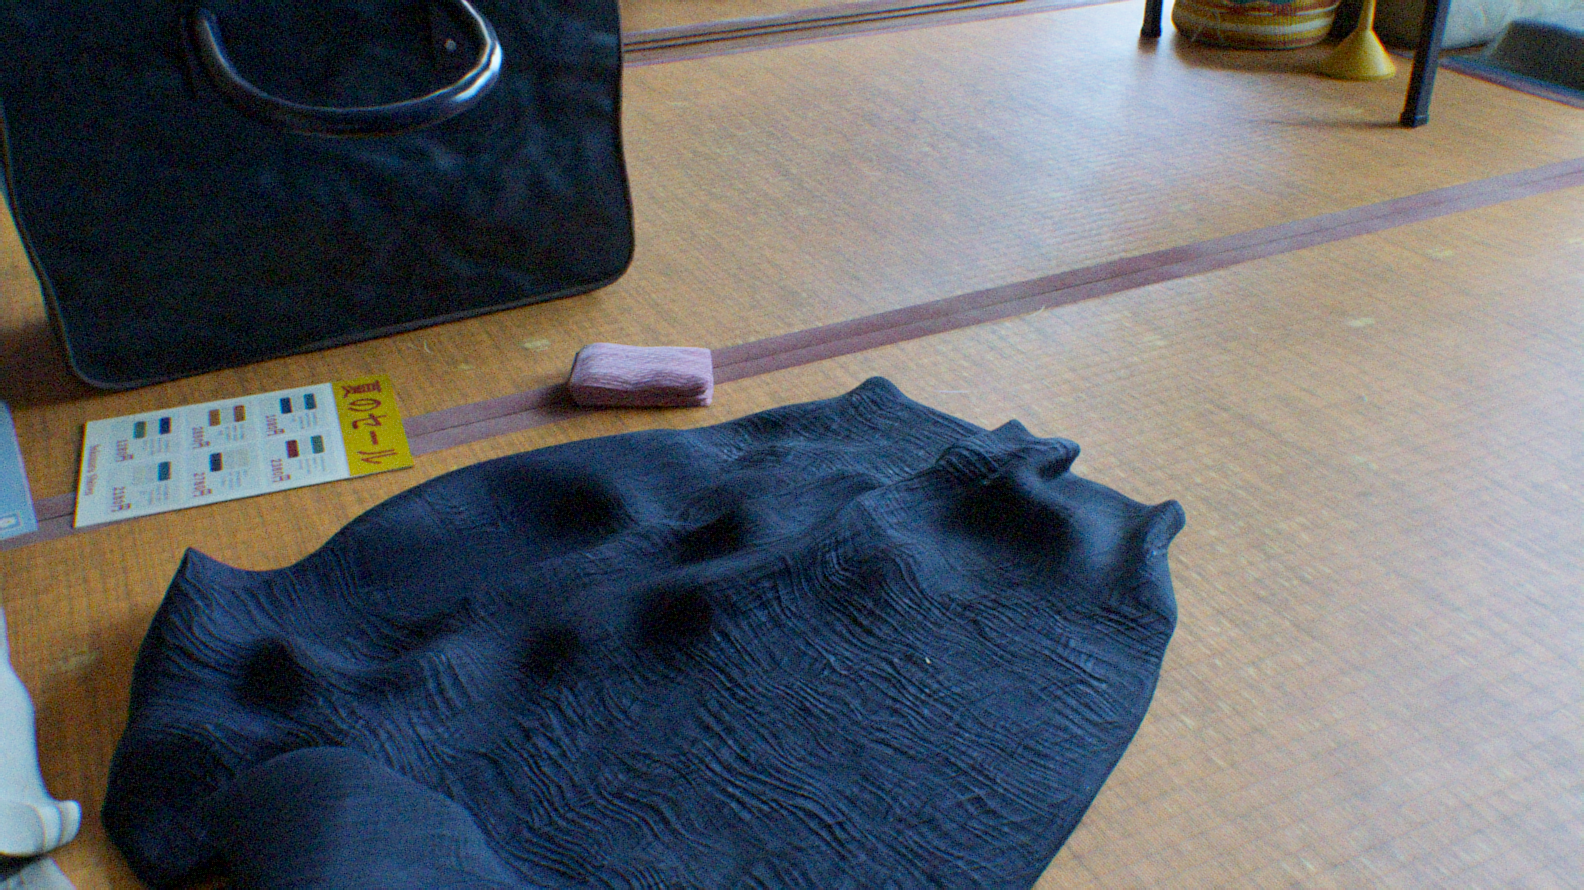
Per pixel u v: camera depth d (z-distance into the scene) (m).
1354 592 0.828
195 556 0.809
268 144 1.020
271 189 1.028
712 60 1.874
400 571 0.825
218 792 0.625
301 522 0.901
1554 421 1.004
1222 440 0.984
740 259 1.276
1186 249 1.285
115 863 0.651
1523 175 1.451
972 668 0.761
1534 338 1.121
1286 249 1.283
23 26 0.924
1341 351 1.104
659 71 1.828
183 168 1.002
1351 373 1.071
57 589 0.839
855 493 0.886
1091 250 1.287
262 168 1.022
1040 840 0.654
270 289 1.068
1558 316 1.156
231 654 0.732
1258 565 0.852
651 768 0.696
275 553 0.871
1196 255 1.274
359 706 0.706
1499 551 0.864
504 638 0.774
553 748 0.709
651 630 0.774
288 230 1.042
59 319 1.009
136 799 0.668
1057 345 1.116
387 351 1.116
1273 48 1.888
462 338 1.136
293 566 0.792
